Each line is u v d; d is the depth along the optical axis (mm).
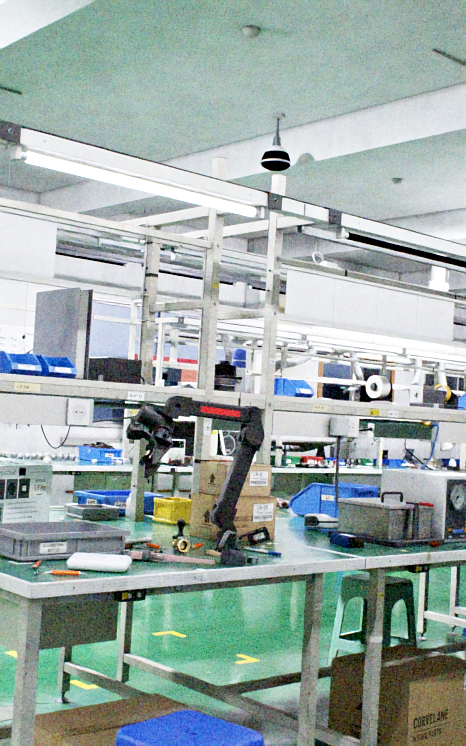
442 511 3579
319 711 4102
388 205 9887
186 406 2898
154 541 3167
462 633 5792
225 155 8019
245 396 3584
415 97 6559
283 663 4870
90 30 5756
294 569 2856
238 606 6260
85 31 5775
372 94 6584
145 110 7228
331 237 3683
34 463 6942
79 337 3279
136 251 10513
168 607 6096
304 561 2917
